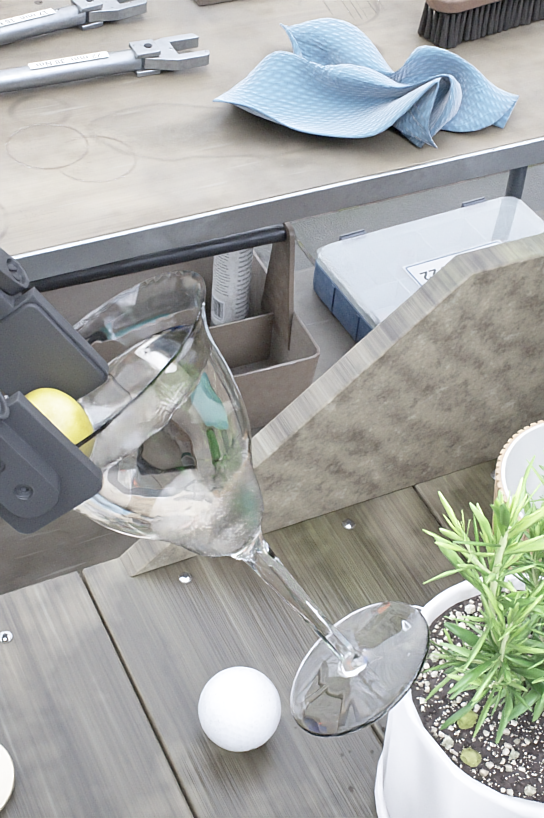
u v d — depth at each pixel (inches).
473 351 30.56
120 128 43.75
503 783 22.40
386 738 25.42
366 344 29.45
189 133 43.83
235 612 29.99
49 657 28.77
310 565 31.12
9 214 39.98
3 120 43.59
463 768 22.65
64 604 29.81
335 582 30.81
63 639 29.13
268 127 44.43
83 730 27.55
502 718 22.23
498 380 31.77
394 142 44.32
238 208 41.11
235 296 66.75
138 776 26.88
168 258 60.83
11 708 27.80
